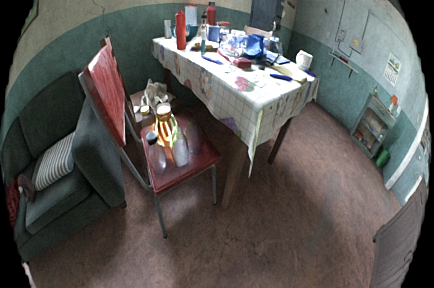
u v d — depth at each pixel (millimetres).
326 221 853
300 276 624
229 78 398
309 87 558
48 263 330
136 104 848
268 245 769
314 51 2049
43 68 394
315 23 1794
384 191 997
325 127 1789
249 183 1070
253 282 628
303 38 2132
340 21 1374
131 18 775
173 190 974
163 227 667
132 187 936
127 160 378
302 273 634
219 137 1383
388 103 1042
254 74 451
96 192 575
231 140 1370
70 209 464
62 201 390
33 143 387
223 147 1300
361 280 467
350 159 1367
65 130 595
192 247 741
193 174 564
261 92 358
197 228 820
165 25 878
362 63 1313
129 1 689
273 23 1829
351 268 566
